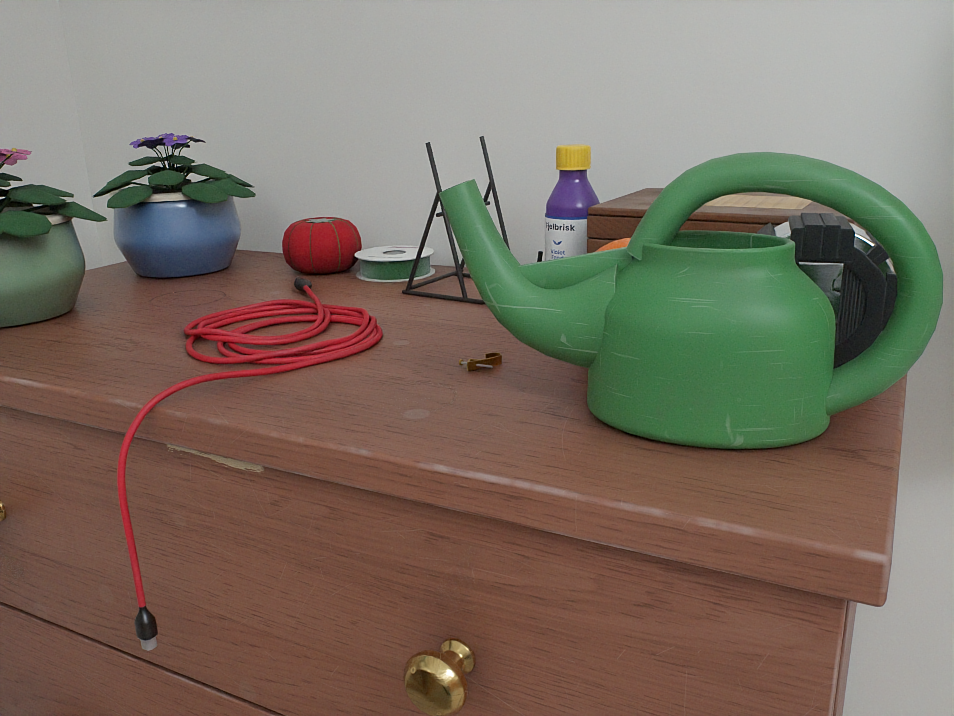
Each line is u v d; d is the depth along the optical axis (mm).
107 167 1019
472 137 779
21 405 521
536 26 721
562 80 723
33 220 604
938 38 589
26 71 953
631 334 387
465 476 373
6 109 938
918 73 600
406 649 439
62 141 1003
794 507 332
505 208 784
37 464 553
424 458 387
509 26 732
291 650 484
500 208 720
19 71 946
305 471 420
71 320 652
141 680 568
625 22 685
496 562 394
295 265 778
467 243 425
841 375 386
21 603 615
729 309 366
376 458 395
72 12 972
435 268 800
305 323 622
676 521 330
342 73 825
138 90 959
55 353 567
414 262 687
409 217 836
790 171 361
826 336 374
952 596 693
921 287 358
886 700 746
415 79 789
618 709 385
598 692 388
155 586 529
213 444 446
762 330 364
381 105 815
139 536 522
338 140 850
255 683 509
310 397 470
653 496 345
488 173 714
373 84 812
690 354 373
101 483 525
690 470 367
